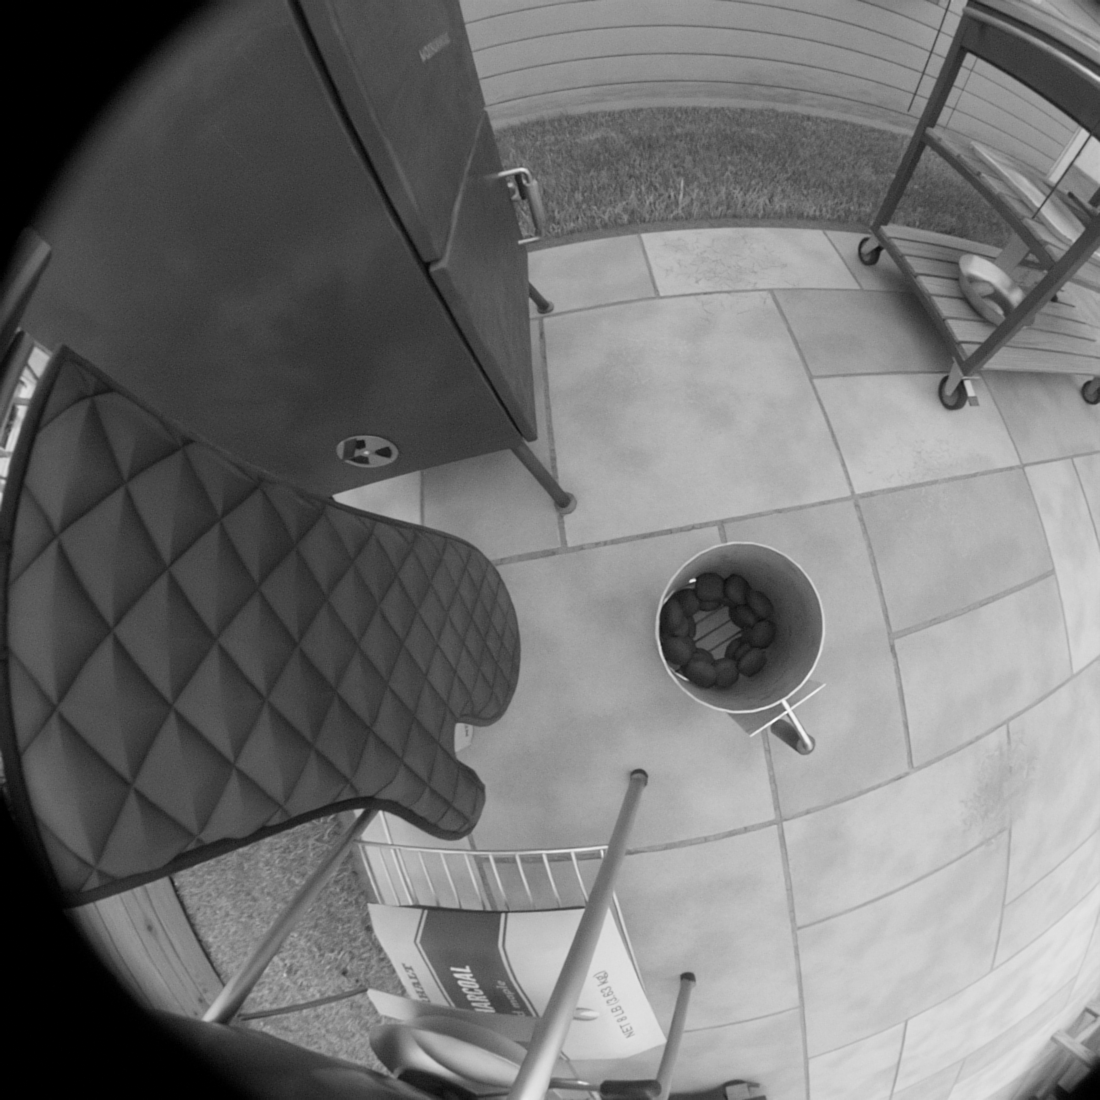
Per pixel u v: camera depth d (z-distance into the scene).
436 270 0.271
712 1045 0.457
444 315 0.321
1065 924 0.443
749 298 0.924
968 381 0.753
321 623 0.111
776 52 0.982
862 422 0.834
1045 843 0.556
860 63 0.966
